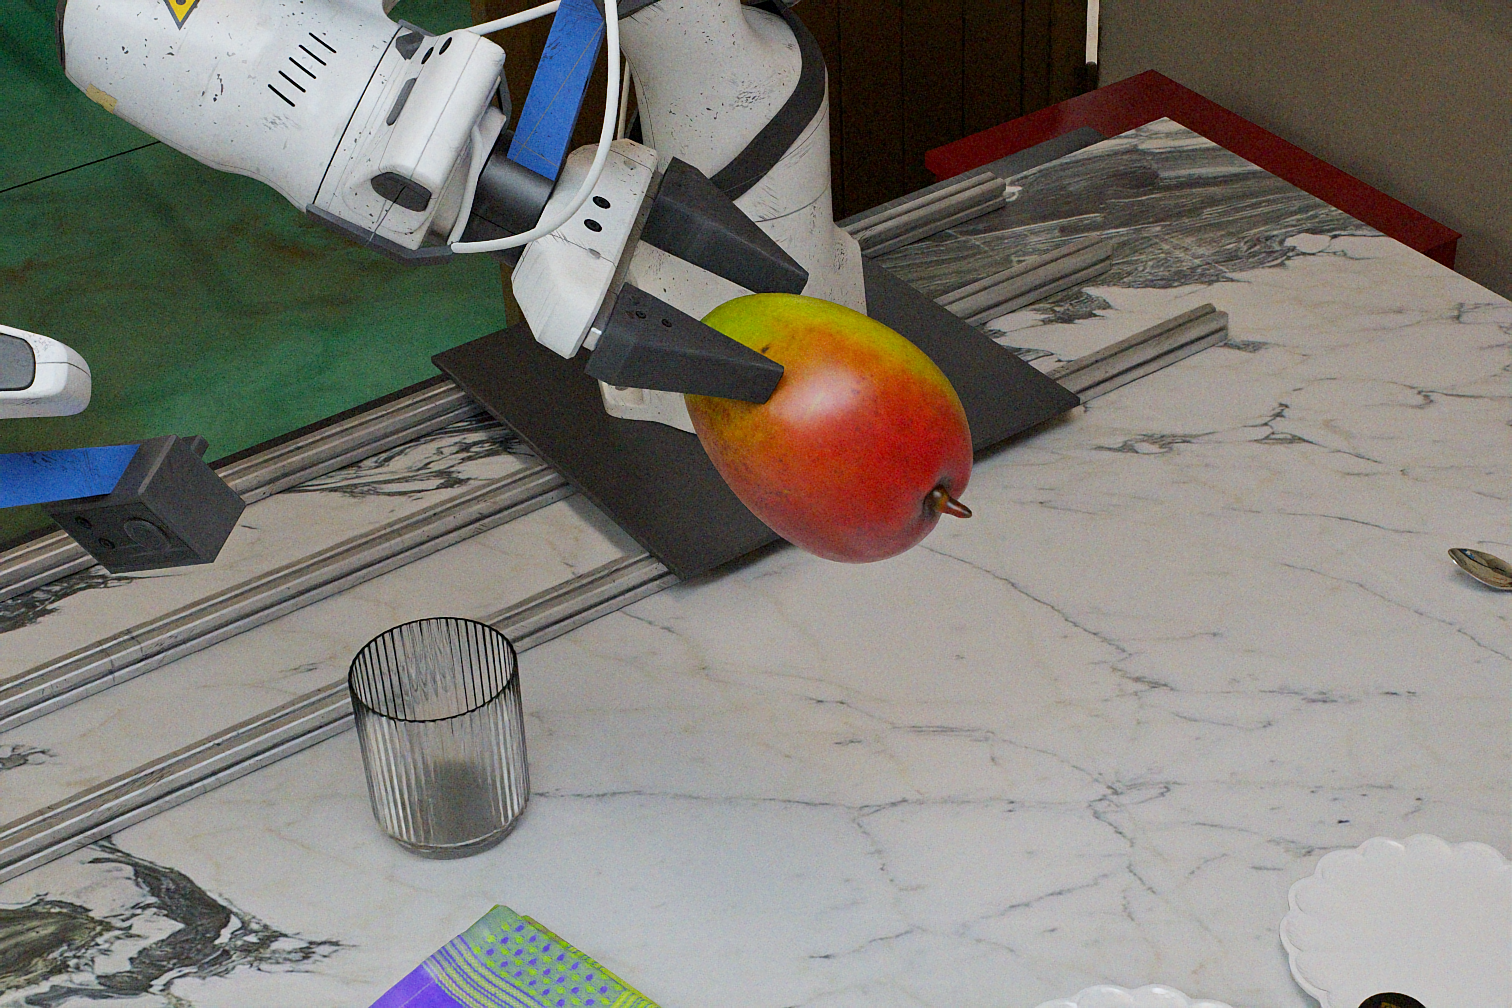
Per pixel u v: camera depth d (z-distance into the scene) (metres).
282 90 1.074
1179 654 1.480
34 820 1.377
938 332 1.713
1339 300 1.775
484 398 1.672
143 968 1.315
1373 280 1.794
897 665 1.482
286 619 1.539
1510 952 1.272
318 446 1.647
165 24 1.065
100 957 1.322
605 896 1.343
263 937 1.329
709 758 1.425
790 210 1.560
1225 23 3.284
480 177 1.100
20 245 3.722
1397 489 1.598
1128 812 1.377
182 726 1.465
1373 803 1.375
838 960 1.300
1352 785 1.387
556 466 1.609
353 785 1.419
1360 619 1.499
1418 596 1.513
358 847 1.379
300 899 1.350
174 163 3.901
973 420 1.629
